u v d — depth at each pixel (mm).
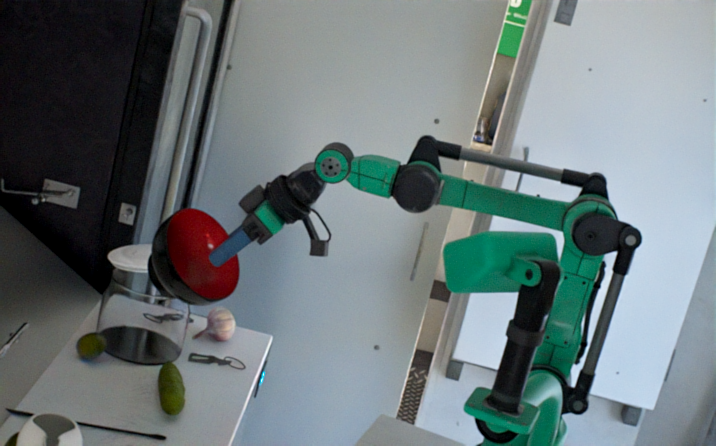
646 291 2684
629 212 2643
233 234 1581
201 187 2902
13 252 2034
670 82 2567
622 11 2539
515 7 4180
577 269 1509
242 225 1601
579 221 1471
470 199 1537
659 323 2699
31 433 1486
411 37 2771
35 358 1853
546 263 1182
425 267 2903
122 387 1847
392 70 2794
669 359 2718
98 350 1875
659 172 2616
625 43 2555
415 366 4281
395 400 2993
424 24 2761
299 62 2807
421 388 4651
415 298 2924
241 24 2797
